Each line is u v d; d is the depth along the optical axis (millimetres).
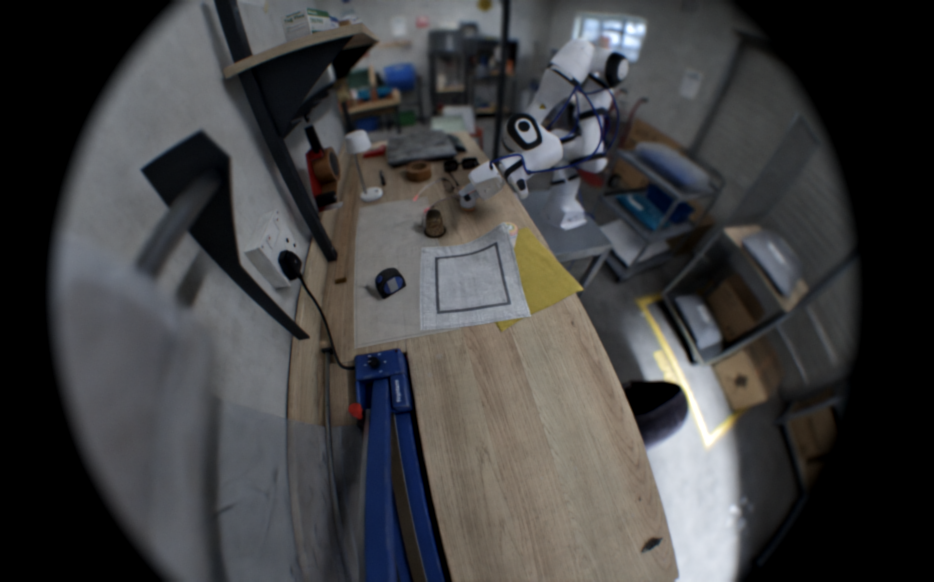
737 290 1114
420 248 717
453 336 558
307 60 285
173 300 77
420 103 3464
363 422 381
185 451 64
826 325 625
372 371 465
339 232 778
